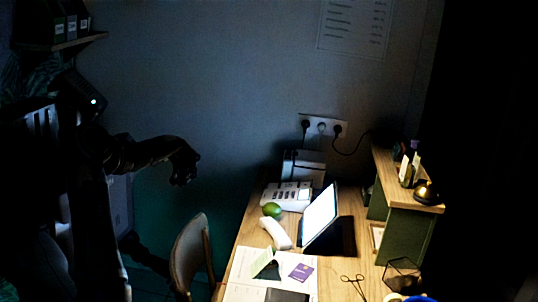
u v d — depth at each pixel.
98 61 1.826
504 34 2.466
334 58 1.714
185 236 1.289
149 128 1.924
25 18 1.322
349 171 1.895
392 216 1.223
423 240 1.243
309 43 1.702
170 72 1.812
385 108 1.768
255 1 1.660
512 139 2.369
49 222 0.843
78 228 0.537
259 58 1.748
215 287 1.495
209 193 2.017
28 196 0.853
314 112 1.811
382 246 1.266
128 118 1.917
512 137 2.369
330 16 1.648
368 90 1.748
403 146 1.500
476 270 2.538
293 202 1.544
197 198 2.035
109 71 1.839
